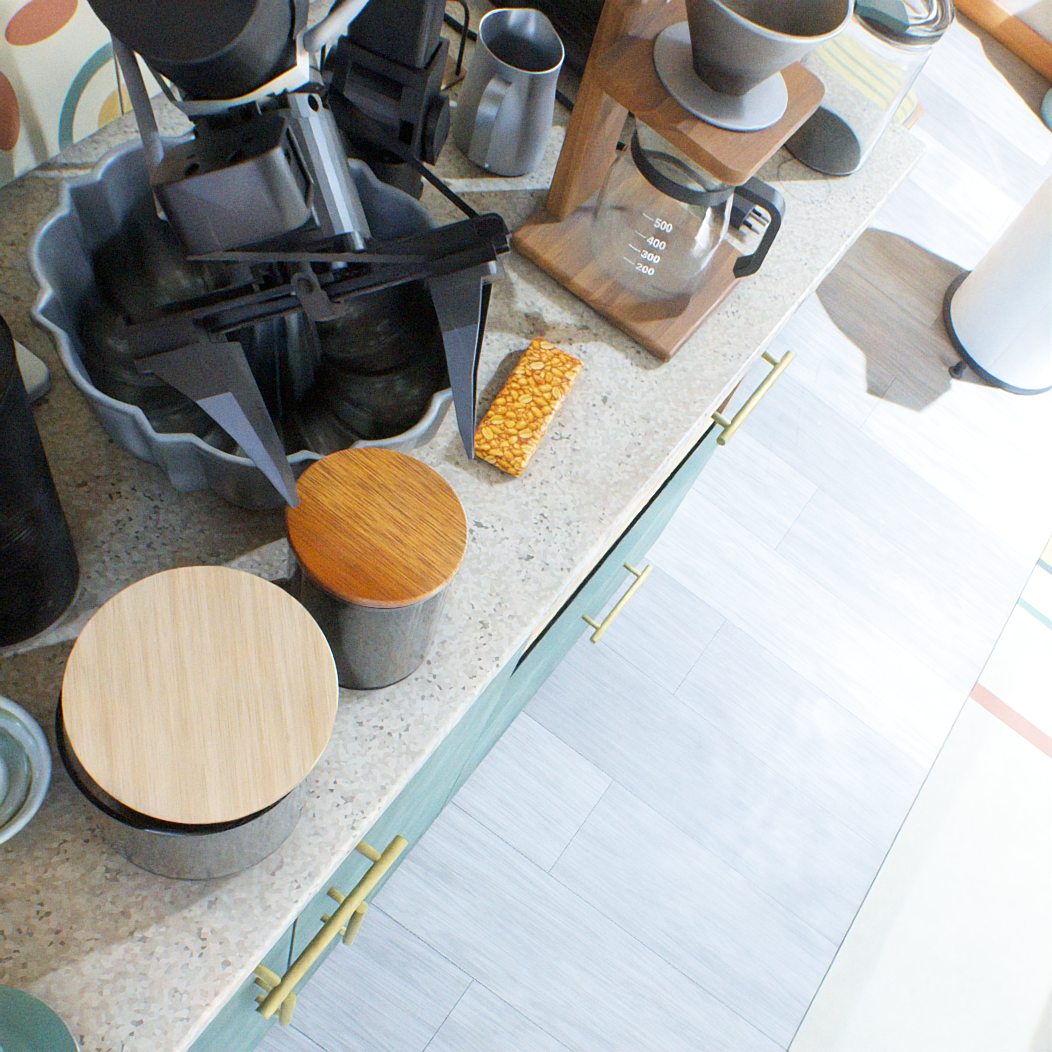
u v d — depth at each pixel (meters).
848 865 1.751
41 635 0.621
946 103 2.652
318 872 0.623
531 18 0.830
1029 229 2.085
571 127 0.786
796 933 1.676
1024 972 1.776
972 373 2.303
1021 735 1.964
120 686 0.501
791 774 1.782
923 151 1.072
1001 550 2.131
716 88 0.716
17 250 0.713
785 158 0.999
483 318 0.487
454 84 0.897
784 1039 1.605
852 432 2.124
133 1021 0.565
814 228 0.975
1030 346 2.204
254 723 0.509
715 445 1.477
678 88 0.709
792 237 0.961
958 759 1.898
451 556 0.585
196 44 0.354
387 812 0.857
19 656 0.616
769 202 0.793
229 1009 0.789
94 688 0.498
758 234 0.936
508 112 0.826
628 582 1.824
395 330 0.761
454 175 0.861
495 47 0.844
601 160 0.841
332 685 0.518
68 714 0.495
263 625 0.517
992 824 1.868
